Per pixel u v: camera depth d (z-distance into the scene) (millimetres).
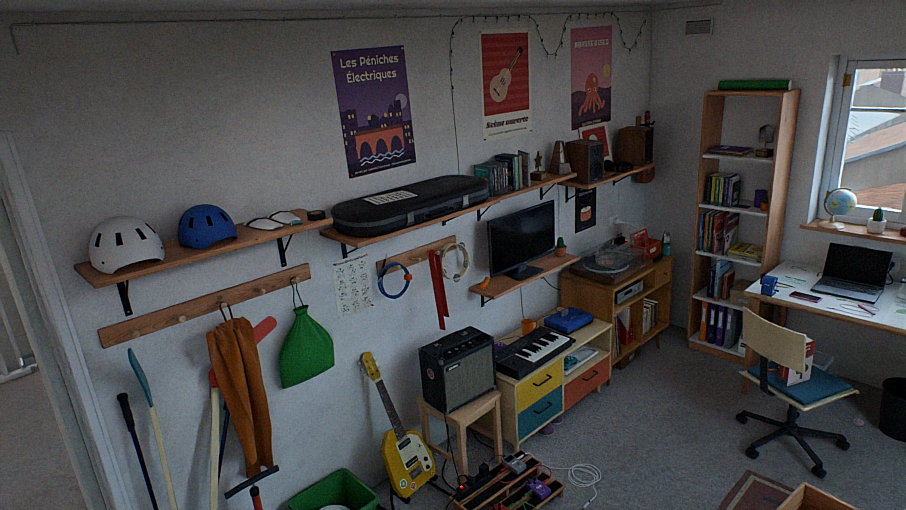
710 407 3716
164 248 2141
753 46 3783
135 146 2091
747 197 4041
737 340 4251
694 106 4163
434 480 3089
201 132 2235
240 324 2364
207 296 2359
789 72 3676
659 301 4363
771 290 3456
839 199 3657
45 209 1947
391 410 2988
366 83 2687
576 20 3631
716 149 3895
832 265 3614
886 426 3361
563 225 3968
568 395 3597
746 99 3870
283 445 2771
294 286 2641
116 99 2023
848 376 3925
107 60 1983
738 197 3958
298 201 2571
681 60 4140
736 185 3894
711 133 3941
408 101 2870
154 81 2091
